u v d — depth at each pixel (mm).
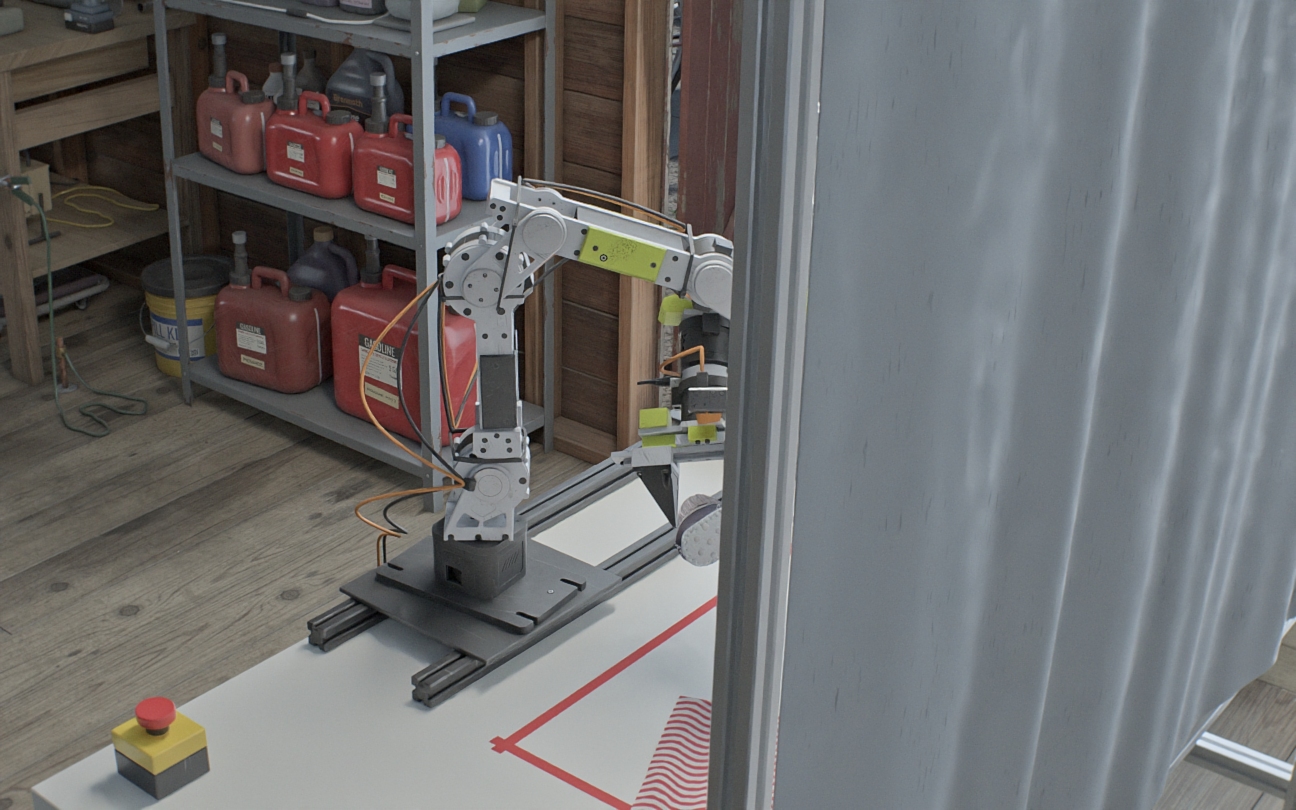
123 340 4663
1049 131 1089
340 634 1959
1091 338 1208
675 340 3991
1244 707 3214
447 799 1718
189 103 4545
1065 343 1190
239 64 4534
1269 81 1402
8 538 3695
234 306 4110
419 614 1957
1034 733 1339
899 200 949
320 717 1836
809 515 971
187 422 4223
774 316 925
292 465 4036
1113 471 1364
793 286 934
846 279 932
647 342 3923
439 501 3850
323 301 4128
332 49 4166
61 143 5019
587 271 4012
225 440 4142
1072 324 1187
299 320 4058
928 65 930
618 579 2036
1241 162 1402
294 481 3966
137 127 4899
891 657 1086
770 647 1027
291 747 1786
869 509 1021
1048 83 1064
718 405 1793
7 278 4302
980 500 1137
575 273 4037
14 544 3672
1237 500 1684
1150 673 1587
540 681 1909
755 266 930
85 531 3733
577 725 1836
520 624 1925
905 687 1112
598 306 4025
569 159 3935
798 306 939
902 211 954
